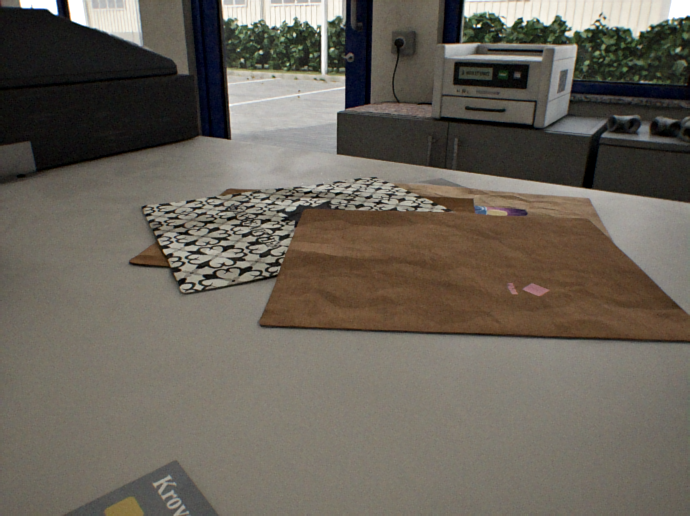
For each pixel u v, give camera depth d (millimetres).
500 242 444
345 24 2477
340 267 396
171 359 293
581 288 372
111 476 215
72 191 596
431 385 272
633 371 284
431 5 2186
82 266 407
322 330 322
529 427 243
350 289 366
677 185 1538
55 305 349
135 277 389
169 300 356
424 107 2163
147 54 788
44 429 241
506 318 333
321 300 354
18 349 301
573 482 214
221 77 2979
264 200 557
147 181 636
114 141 754
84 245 447
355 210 516
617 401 261
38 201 561
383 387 271
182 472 215
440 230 465
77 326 325
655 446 232
